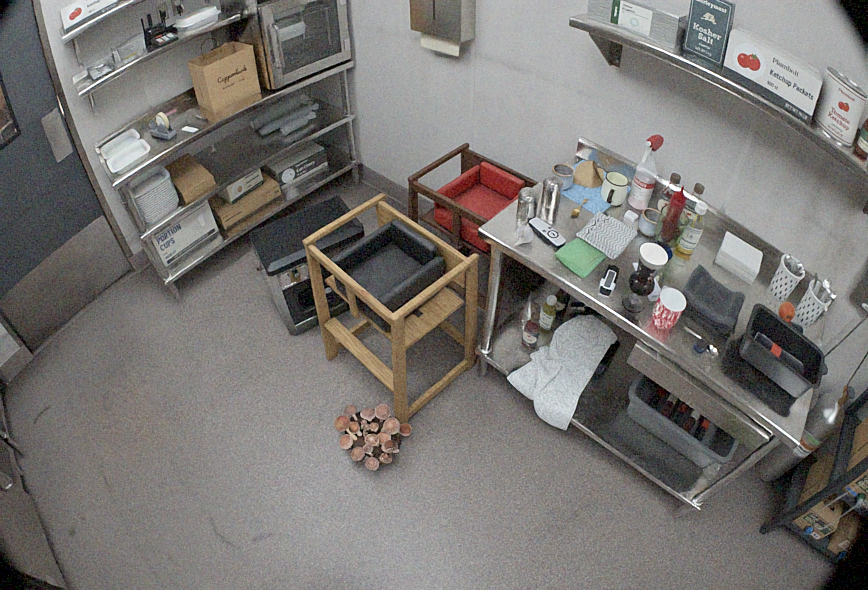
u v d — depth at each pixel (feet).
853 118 2.301
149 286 8.344
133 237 8.192
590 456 5.935
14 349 6.553
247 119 8.976
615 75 4.797
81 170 6.602
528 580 4.812
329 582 4.853
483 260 8.539
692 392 3.658
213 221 8.155
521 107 6.161
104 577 4.376
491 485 5.759
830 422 3.832
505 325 6.644
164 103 7.173
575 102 5.466
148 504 5.363
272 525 5.359
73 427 6.085
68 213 6.758
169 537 5.057
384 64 7.612
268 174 9.255
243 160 7.965
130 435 6.122
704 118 4.232
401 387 5.644
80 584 4.163
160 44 5.662
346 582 4.863
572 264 4.408
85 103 5.918
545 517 5.392
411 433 6.327
